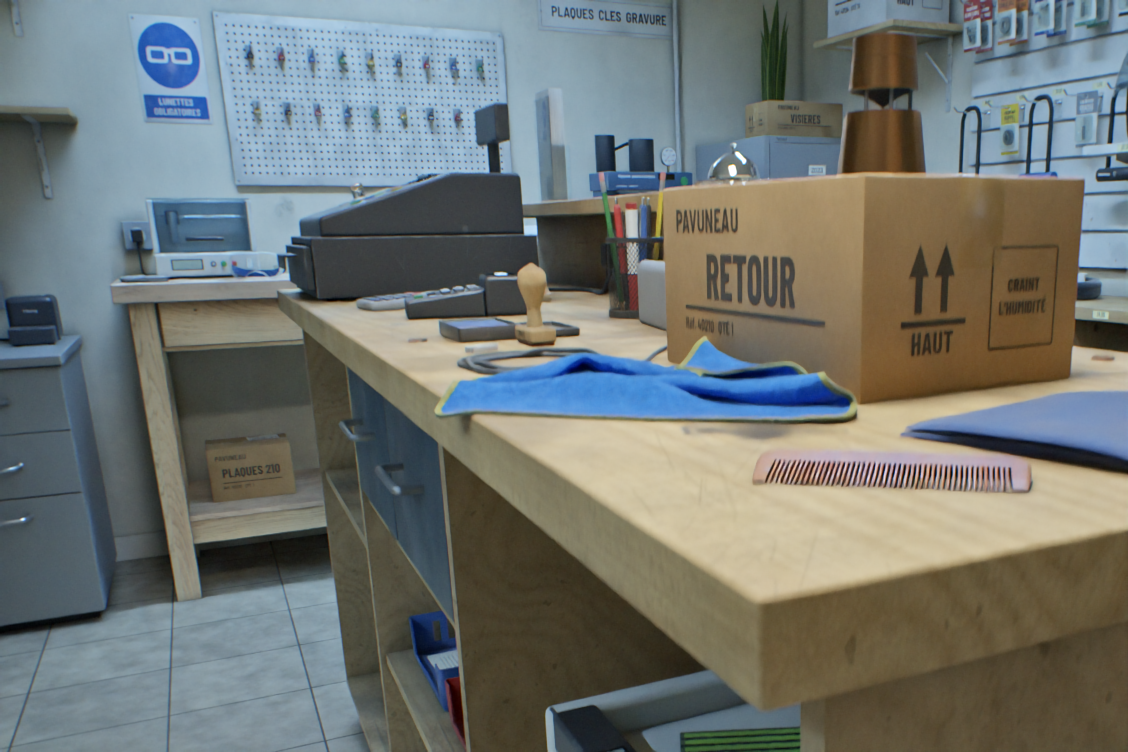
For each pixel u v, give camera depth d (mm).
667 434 638
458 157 3949
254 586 3456
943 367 765
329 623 3124
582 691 1168
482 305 1478
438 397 809
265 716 2530
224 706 2586
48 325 3234
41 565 3049
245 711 2558
